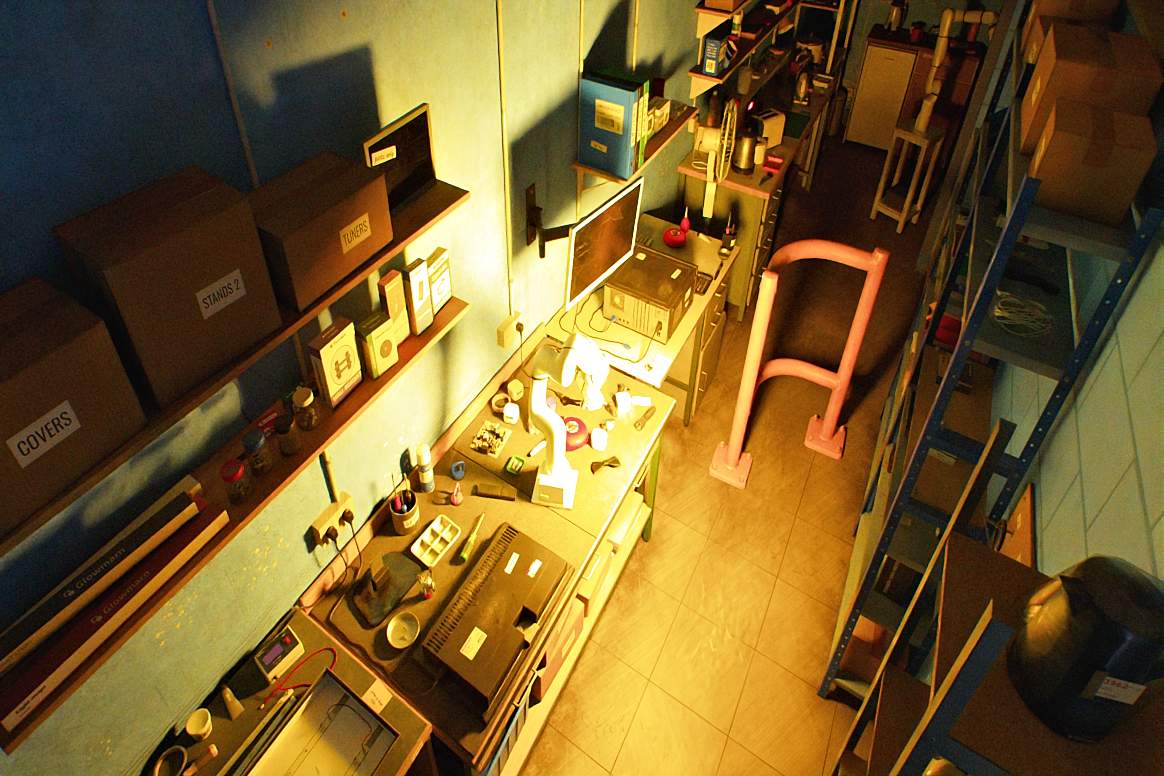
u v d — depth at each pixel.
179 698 1.779
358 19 1.707
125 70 1.249
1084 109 1.678
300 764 1.741
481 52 2.201
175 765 1.744
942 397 1.928
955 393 2.529
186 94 1.363
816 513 3.510
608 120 2.818
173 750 1.766
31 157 1.152
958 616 1.117
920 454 2.049
